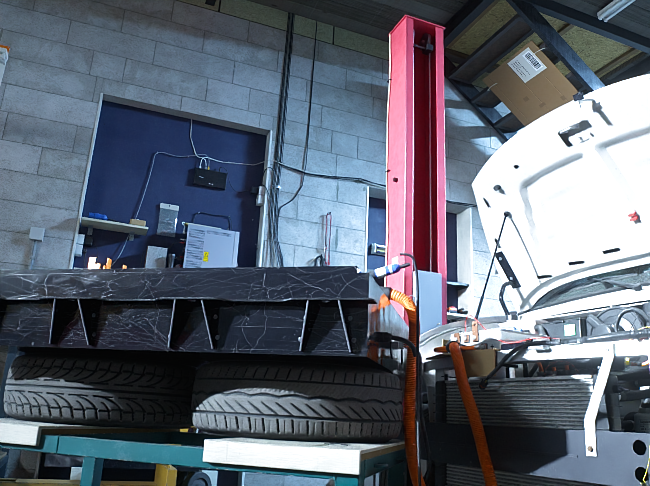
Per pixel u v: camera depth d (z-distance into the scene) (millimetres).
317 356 1296
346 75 4876
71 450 1342
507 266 2626
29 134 3799
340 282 1306
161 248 3857
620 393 1431
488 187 2471
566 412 1495
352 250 4488
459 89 5256
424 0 4580
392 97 3493
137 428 1753
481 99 5204
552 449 1416
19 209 3663
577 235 2336
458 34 4746
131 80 4156
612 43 5034
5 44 3881
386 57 5085
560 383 1528
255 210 4375
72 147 3884
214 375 1485
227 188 4335
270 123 4492
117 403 1551
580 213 2273
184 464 1257
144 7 4336
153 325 1389
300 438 1385
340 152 4666
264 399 1389
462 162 5114
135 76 4175
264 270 1398
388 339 1448
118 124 4143
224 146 4409
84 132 3938
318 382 1405
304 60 4755
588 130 2068
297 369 1411
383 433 1477
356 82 4896
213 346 1328
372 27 4940
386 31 4982
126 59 4181
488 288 4885
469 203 5030
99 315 1433
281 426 1371
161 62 4278
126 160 4101
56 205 3754
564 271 2435
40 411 1540
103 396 1545
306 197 4453
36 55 3942
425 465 1901
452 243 5103
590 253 2306
